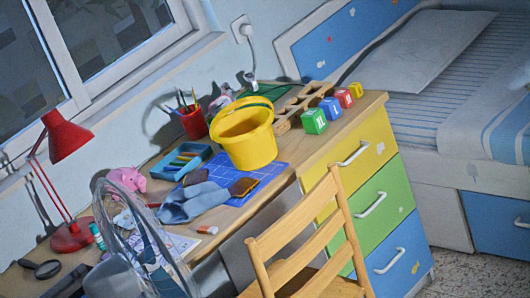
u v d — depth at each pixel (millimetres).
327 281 2685
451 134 3243
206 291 3478
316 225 2988
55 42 3038
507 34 3721
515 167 3091
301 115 2999
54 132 2604
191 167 3067
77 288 2670
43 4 2994
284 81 3634
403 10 4000
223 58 3426
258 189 2824
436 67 3543
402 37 3784
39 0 2983
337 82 3784
